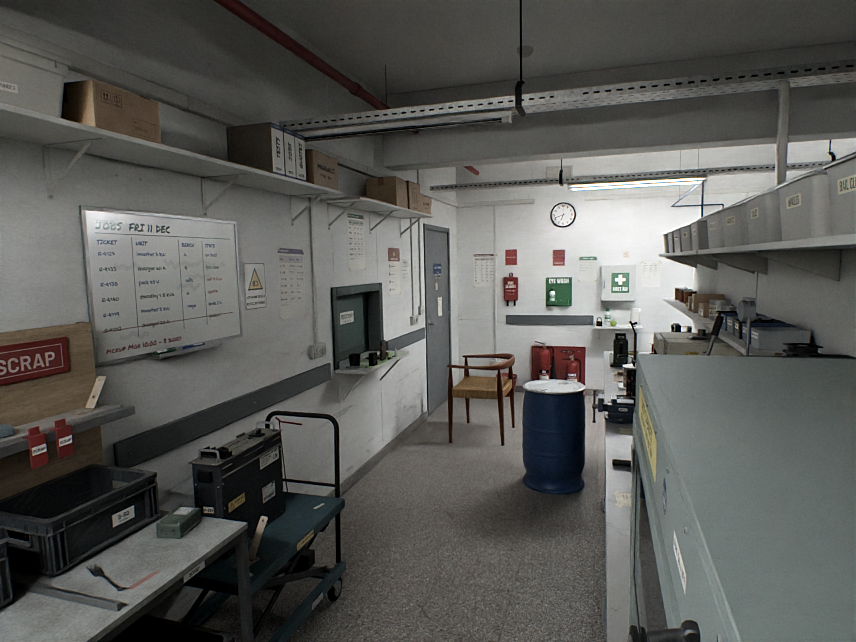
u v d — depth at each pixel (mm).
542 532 3445
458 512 3749
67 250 1963
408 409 5484
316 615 2670
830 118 3777
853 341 1611
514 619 2609
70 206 1971
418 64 4002
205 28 2626
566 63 4042
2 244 1747
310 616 2663
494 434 5436
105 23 2096
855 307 1601
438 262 6424
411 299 5527
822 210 1263
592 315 6781
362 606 2734
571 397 3954
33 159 1839
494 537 3396
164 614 2425
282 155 2773
